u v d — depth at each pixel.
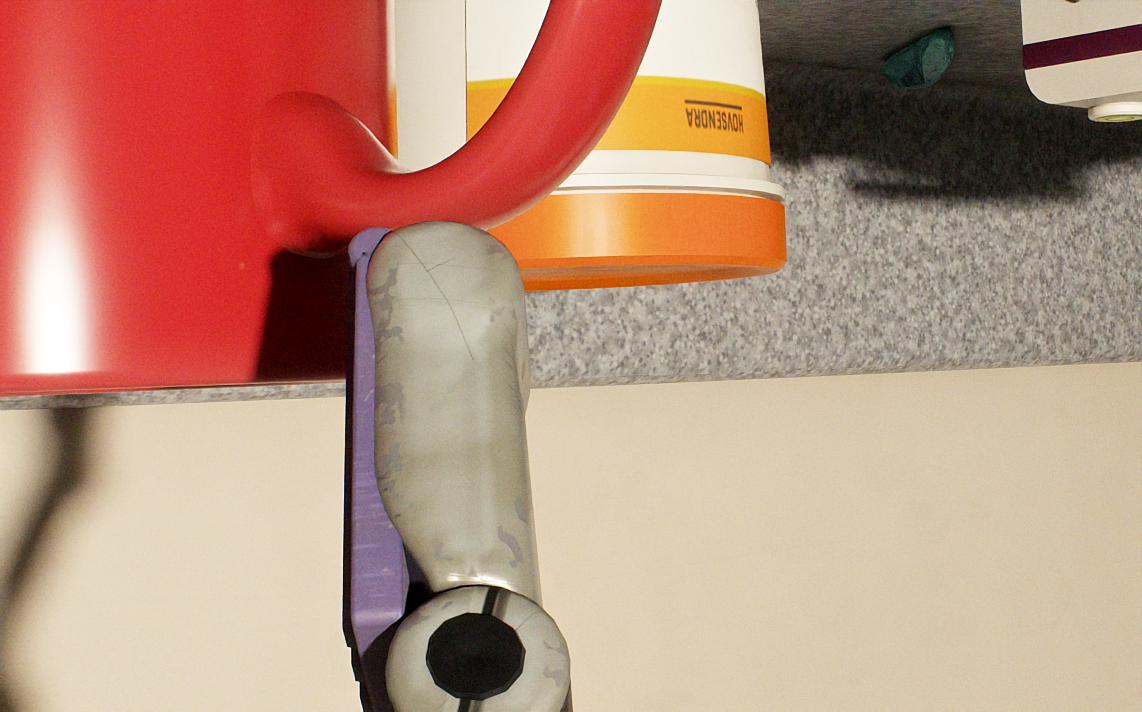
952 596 0.694
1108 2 0.389
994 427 0.715
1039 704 0.728
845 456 0.658
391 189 0.170
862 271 0.636
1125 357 0.743
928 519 0.687
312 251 0.181
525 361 0.147
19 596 0.452
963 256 0.672
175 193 0.169
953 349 0.667
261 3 0.177
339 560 0.518
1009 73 0.644
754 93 0.362
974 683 0.701
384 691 0.129
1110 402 0.767
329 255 0.184
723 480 0.618
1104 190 0.733
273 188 0.175
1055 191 0.711
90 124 0.165
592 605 0.579
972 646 0.701
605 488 0.585
